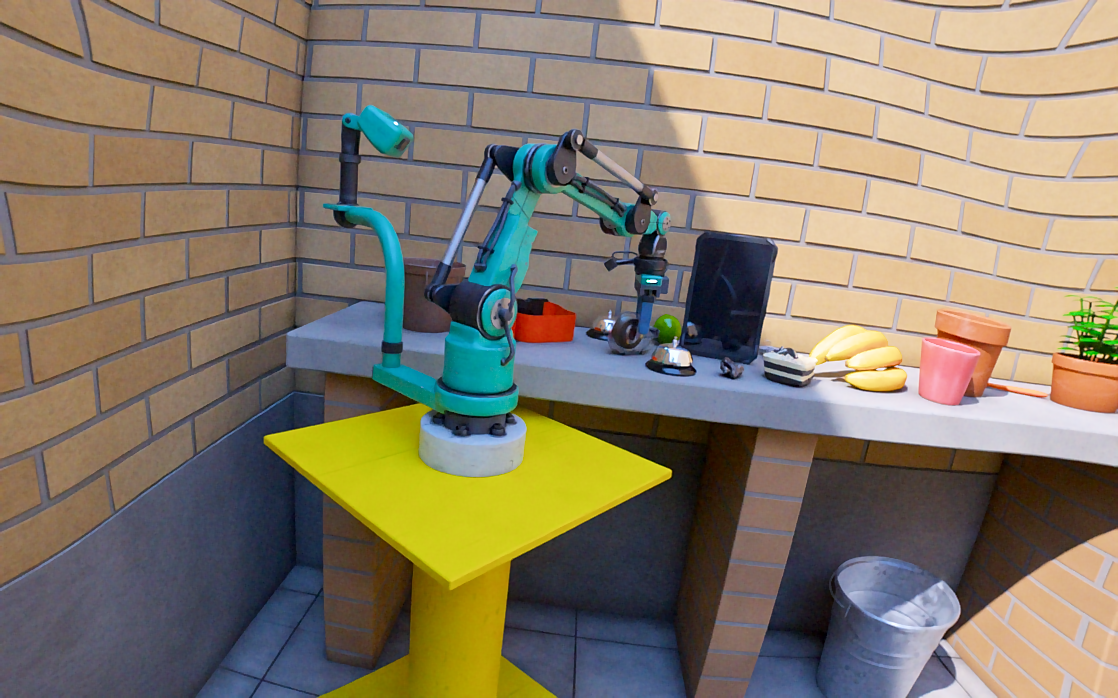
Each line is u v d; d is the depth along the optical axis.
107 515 0.750
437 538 0.613
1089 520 1.031
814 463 1.295
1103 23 1.055
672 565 1.378
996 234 1.149
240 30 0.933
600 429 1.321
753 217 1.189
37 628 0.653
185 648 0.953
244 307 1.109
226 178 0.986
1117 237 1.131
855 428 0.924
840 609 1.120
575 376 0.940
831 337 1.044
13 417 0.586
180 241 0.885
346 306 1.299
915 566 1.230
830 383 1.018
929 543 1.319
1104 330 0.982
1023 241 1.146
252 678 1.065
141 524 0.836
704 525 1.239
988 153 1.112
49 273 0.612
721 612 1.061
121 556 0.781
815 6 1.083
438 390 0.768
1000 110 1.091
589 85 1.158
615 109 1.164
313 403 1.357
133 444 0.814
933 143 1.122
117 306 0.753
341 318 1.102
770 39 1.110
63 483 0.660
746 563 1.035
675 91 1.147
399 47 1.171
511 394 0.773
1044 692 1.105
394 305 0.843
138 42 0.690
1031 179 1.118
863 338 1.011
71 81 0.606
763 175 1.170
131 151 0.727
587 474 0.796
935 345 0.948
